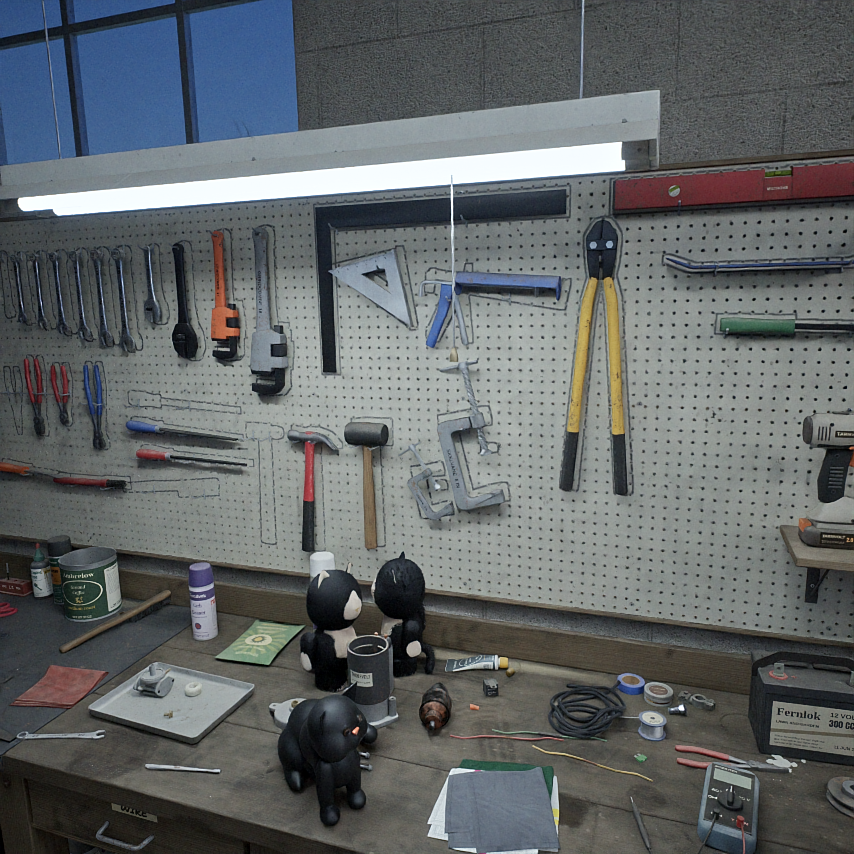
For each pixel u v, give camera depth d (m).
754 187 1.338
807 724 1.301
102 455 2.063
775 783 1.254
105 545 2.126
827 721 1.290
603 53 1.432
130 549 2.094
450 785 1.258
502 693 1.559
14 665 1.725
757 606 1.507
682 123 1.407
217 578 2.033
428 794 1.245
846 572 1.434
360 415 1.748
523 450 1.620
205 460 1.904
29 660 1.748
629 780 1.270
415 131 1.049
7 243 2.038
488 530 1.687
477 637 1.730
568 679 1.610
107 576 1.977
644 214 1.439
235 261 1.788
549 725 1.438
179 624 1.928
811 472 1.422
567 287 1.518
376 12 1.574
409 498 1.744
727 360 1.436
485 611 1.760
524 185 1.509
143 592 2.083
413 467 1.724
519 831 1.135
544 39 1.465
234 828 1.204
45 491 2.172
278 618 1.929
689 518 1.521
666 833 1.143
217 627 1.867
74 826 1.397
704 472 1.493
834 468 1.297
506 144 0.967
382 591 1.598
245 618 1.957
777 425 1.427
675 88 1.401
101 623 1.945
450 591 1.752
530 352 1.572
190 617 1.970
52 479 2.150
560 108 0.973
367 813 1.202
